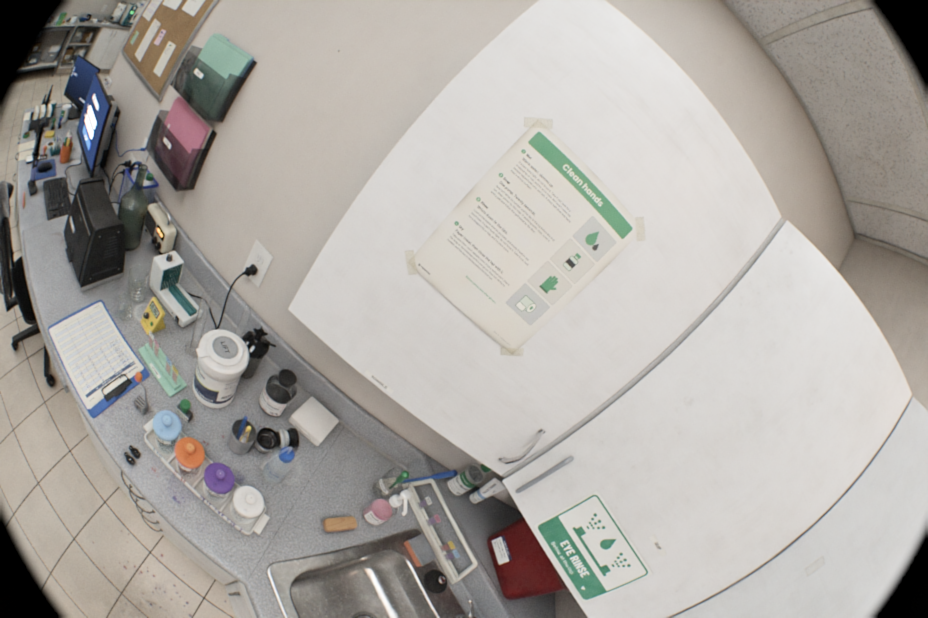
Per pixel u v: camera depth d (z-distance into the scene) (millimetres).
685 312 432
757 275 369
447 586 699
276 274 818
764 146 525
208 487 430
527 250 431
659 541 366
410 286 470
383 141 667
